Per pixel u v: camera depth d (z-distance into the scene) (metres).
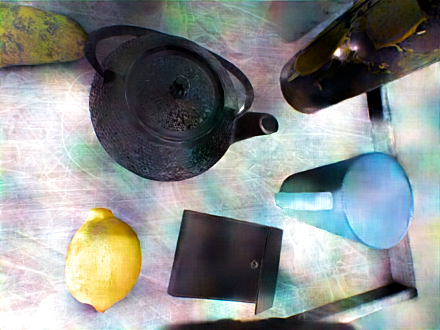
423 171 0.444
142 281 0.216
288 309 0.260
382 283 0.306
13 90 0.199
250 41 0.278
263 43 0.284
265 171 0.267
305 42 0.305
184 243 0.219
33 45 0.180
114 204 0.214
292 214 0.250
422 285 0.461
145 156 0.160
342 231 0.188
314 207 0.180
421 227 0.454
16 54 0.179
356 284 0.292
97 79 0.161
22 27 0.174
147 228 0.221
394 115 0.484
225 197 0.249
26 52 0.181
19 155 0.195
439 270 0.433
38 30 0.179
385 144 0.309
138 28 0.190
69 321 0.195
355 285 0.292
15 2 0.205
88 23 0.223
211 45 0.261
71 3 0.220
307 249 0.275
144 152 0.158
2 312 0.182
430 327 0.454
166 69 0.157
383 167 0.206
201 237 0.225
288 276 0.264
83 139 0.212
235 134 0.193
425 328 0.462
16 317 0.184
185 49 0.164
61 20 0.188
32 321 0.187
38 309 0.189
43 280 0.192
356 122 0.319
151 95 0.153
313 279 0.273
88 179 0.210
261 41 0.283
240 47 0.273
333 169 0.199
